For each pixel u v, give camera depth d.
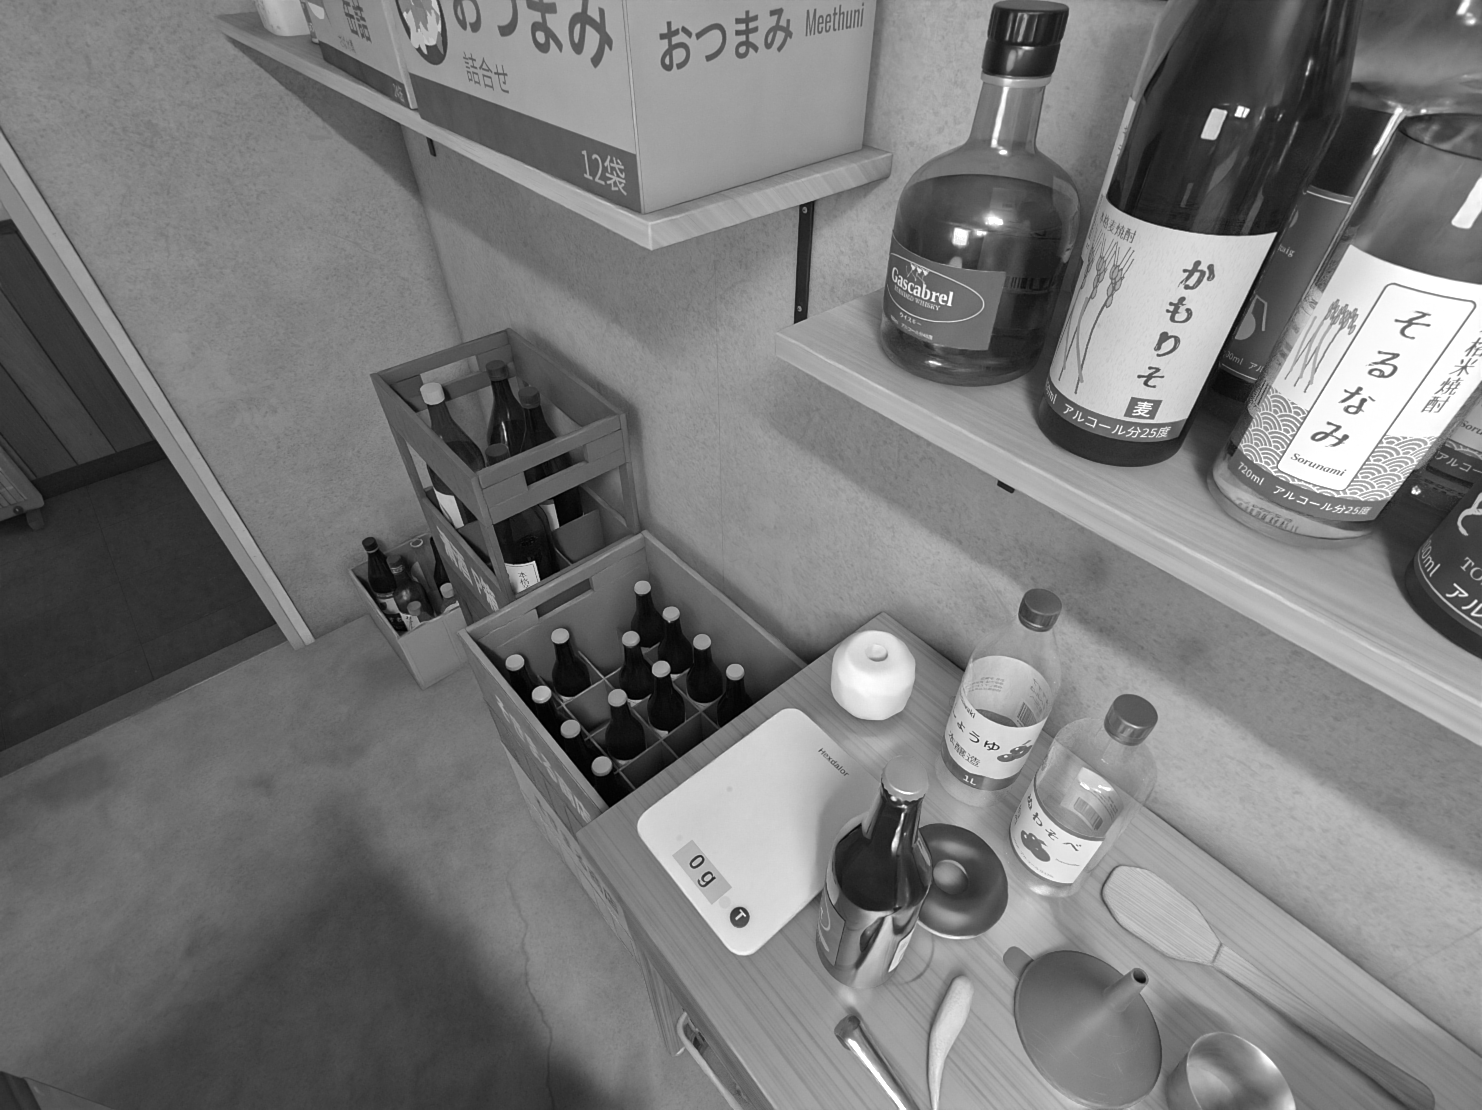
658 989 1.019
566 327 1.308
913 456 0.795
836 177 0.617
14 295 2.090
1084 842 0.616
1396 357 0.299
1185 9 0.370
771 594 1.177
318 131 1.392
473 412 1.916
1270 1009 0.628
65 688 1.849
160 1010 1.335
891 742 0.816
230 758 1.706
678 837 0.719
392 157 1.494
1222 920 0.681
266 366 1.544
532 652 1.293
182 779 1.667
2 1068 1.272
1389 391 0.307
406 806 1.620
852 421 0.845
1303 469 0.343
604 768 1.068
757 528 1.117
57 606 2.049
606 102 0.505
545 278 1.284
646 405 1.211
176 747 1.727
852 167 0.623
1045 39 0.374
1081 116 0.518
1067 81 0.515
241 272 1.430
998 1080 0.592
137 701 1.817
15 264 2.059
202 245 1.369
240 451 1.598
